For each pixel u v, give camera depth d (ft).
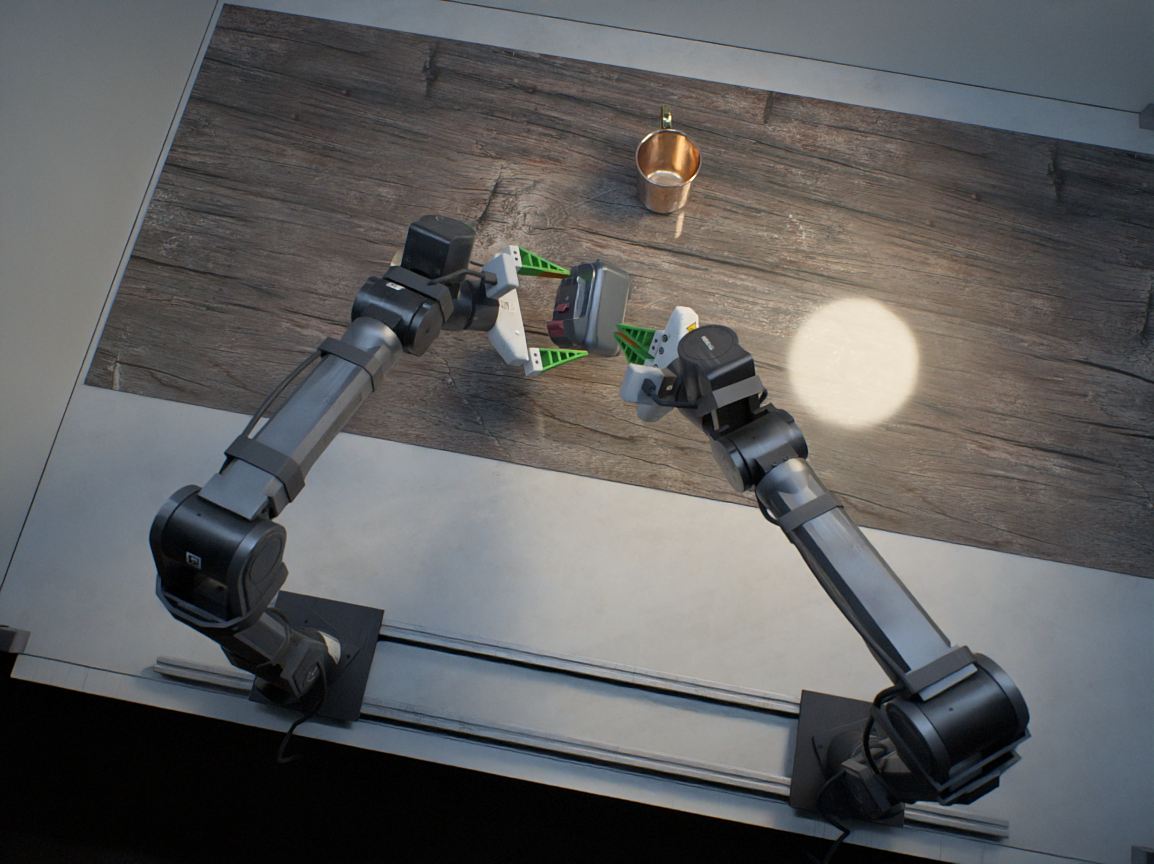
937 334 3.731
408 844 5.621
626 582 3.436
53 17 3.134
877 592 2.104
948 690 1.950
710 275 3.796
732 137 3.989
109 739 5.777
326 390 2.315
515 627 3.383
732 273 3.800
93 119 3.452
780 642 3.378
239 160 3.930
